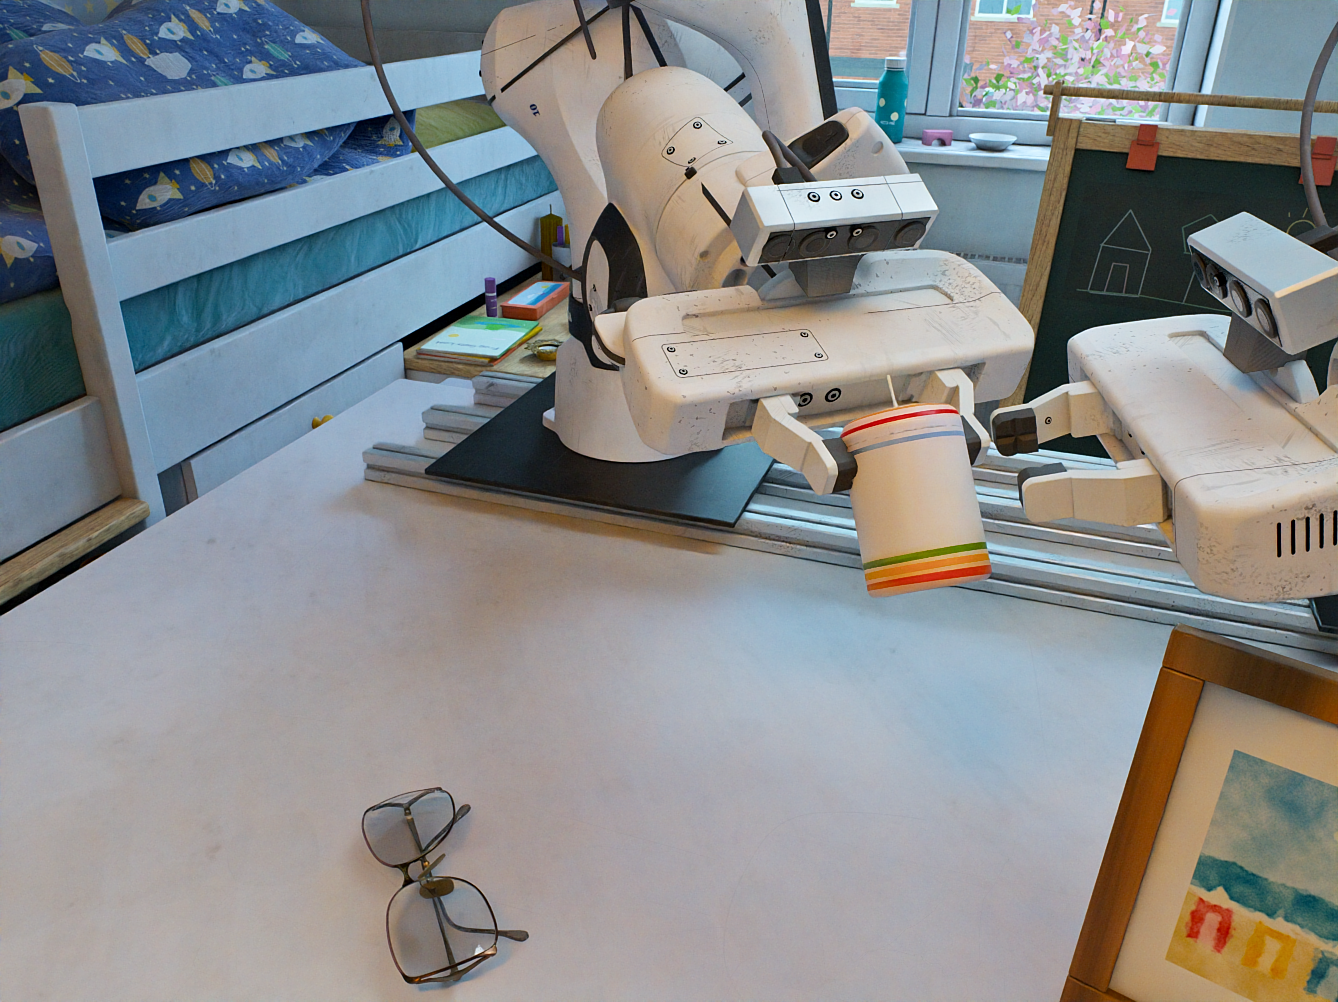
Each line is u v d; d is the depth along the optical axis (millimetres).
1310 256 380
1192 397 430
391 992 526
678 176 555
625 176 596
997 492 969
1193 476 375
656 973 538
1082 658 791
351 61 1775
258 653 778
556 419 1053
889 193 480
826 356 481
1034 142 2435
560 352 1029
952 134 2401
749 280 551
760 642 802
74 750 680
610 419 990
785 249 467
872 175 530
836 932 563
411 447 1035
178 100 1331
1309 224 1723
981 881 596
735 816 638
